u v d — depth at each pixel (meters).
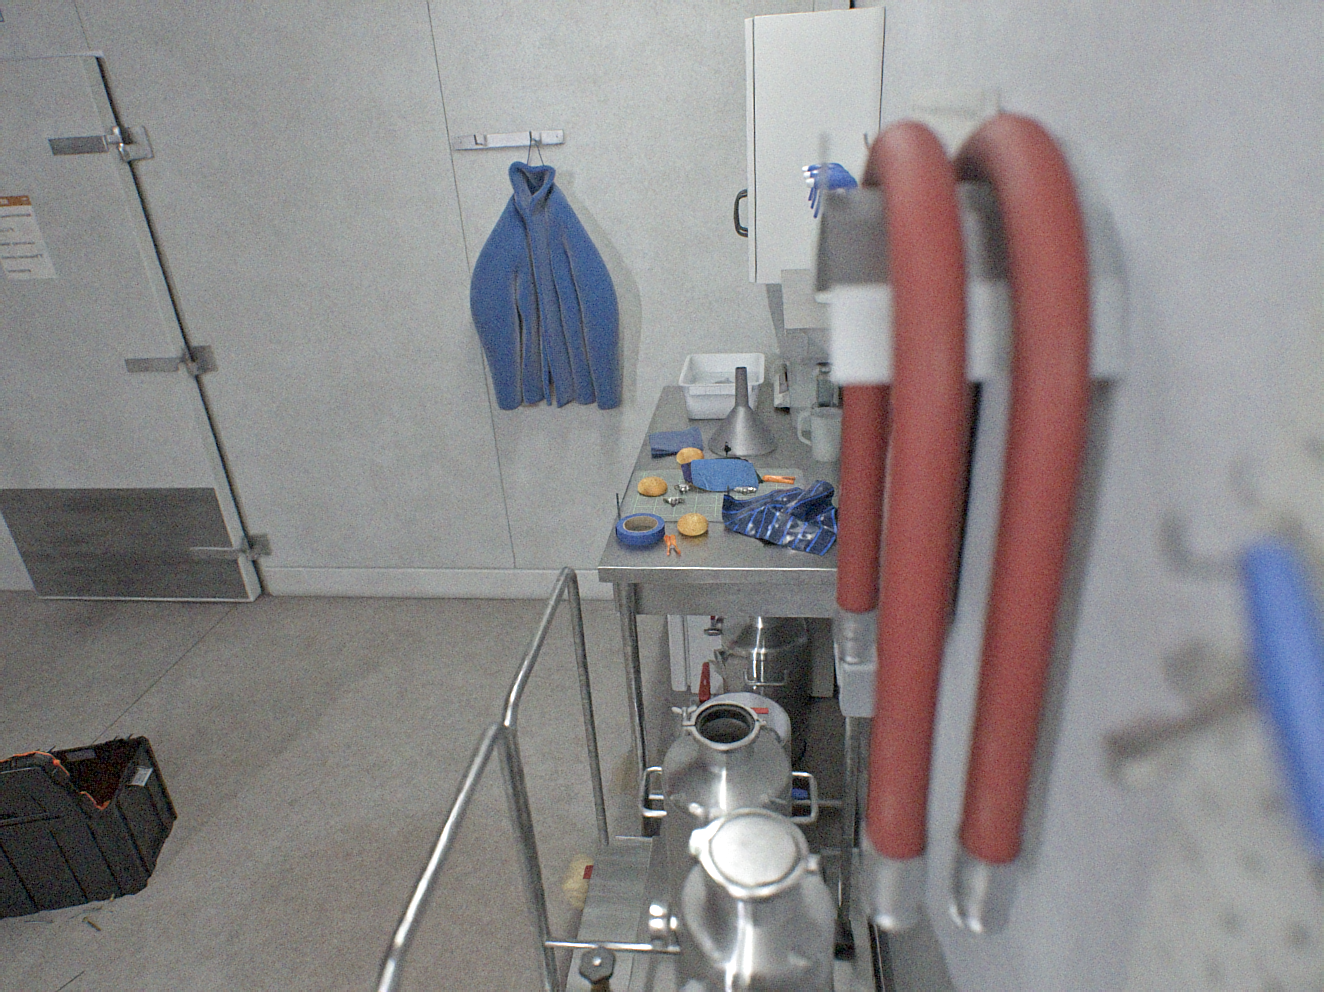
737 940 0.997
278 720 2.837
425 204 2.812
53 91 2.701
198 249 2.972
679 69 2.548
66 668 3.188
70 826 2.042
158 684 3.061
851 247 0.620
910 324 0.549
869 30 1.810
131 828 2.198
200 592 3.529
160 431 3.210
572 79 2.594
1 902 2.158
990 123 0.645
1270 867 0.367
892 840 0.703
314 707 2.888
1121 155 0.592
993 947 0.943
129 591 3.571
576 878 2.184
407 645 3.193
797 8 2.443
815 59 1.846
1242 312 0.441
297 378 3.147
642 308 2.881
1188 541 0.499
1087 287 0.537
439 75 2.633
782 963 0.980
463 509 3.313
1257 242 0.427
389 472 3.279
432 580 3.449
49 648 3.320
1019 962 0.844
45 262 2.961
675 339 2.915
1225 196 0.457
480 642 3.182
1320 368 0.332
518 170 2.625
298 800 2.497
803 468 2.221
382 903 2.152
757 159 1.948
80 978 2.011
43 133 2.764
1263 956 0.372
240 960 2.029
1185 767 0.368
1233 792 0.396
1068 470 0.552
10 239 2.939
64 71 2.670
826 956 1.017
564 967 1.963
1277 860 0.362
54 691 3.060
